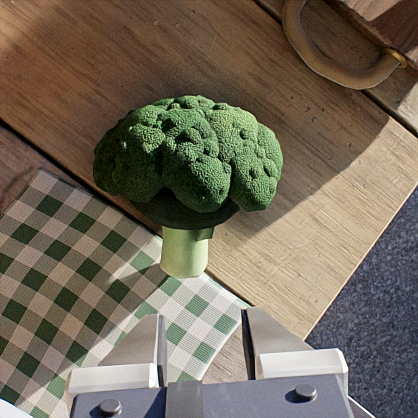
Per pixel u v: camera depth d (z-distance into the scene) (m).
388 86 0.567
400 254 1.243
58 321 0.527
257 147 0.454
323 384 0.196
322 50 0.557
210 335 0.547
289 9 0.531
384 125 0.567
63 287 0.527
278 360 0.214
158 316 0.260
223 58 0.543
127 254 0.534
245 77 0.546
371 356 1.240
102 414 0.189
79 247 0.528
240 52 0.545
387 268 1.240
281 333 0.239
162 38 0.534
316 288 0.562
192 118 0.447
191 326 0.544
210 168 0.433
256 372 0.215
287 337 0.236
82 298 0.529
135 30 0.530
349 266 0.566
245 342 0.246
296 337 0.235
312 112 0.556
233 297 0.549
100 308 0.532
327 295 0.564
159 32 0.533
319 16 0.555
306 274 0.560
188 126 0.441
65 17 0.521
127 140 0.444
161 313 0.540
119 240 0.532
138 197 0.444
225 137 0.447
